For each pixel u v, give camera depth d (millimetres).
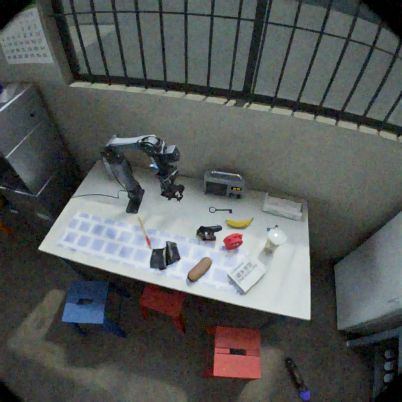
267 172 1378
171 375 1486
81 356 1525
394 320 1233
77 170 1839
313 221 1638
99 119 1356
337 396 1385
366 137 1034
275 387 1445
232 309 1763
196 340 1627
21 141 1195
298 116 1063
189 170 1527
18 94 1095
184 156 1437
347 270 1705
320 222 1627
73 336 1601
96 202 1426
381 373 1311
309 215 1596
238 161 1365
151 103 1189
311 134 1108
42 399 1320
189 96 1138
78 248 1236
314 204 1496
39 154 1346
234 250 1255
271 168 1346
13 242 2033
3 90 1100
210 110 1143
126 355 1549
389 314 1164
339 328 1607
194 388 1442
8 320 1623
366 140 1046
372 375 1446
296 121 1075
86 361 1508
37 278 1846
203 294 1114
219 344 1231
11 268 1882
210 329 1472
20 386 1345
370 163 1139
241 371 1151
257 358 1189
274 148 1231
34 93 1193
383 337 1230
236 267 1150
